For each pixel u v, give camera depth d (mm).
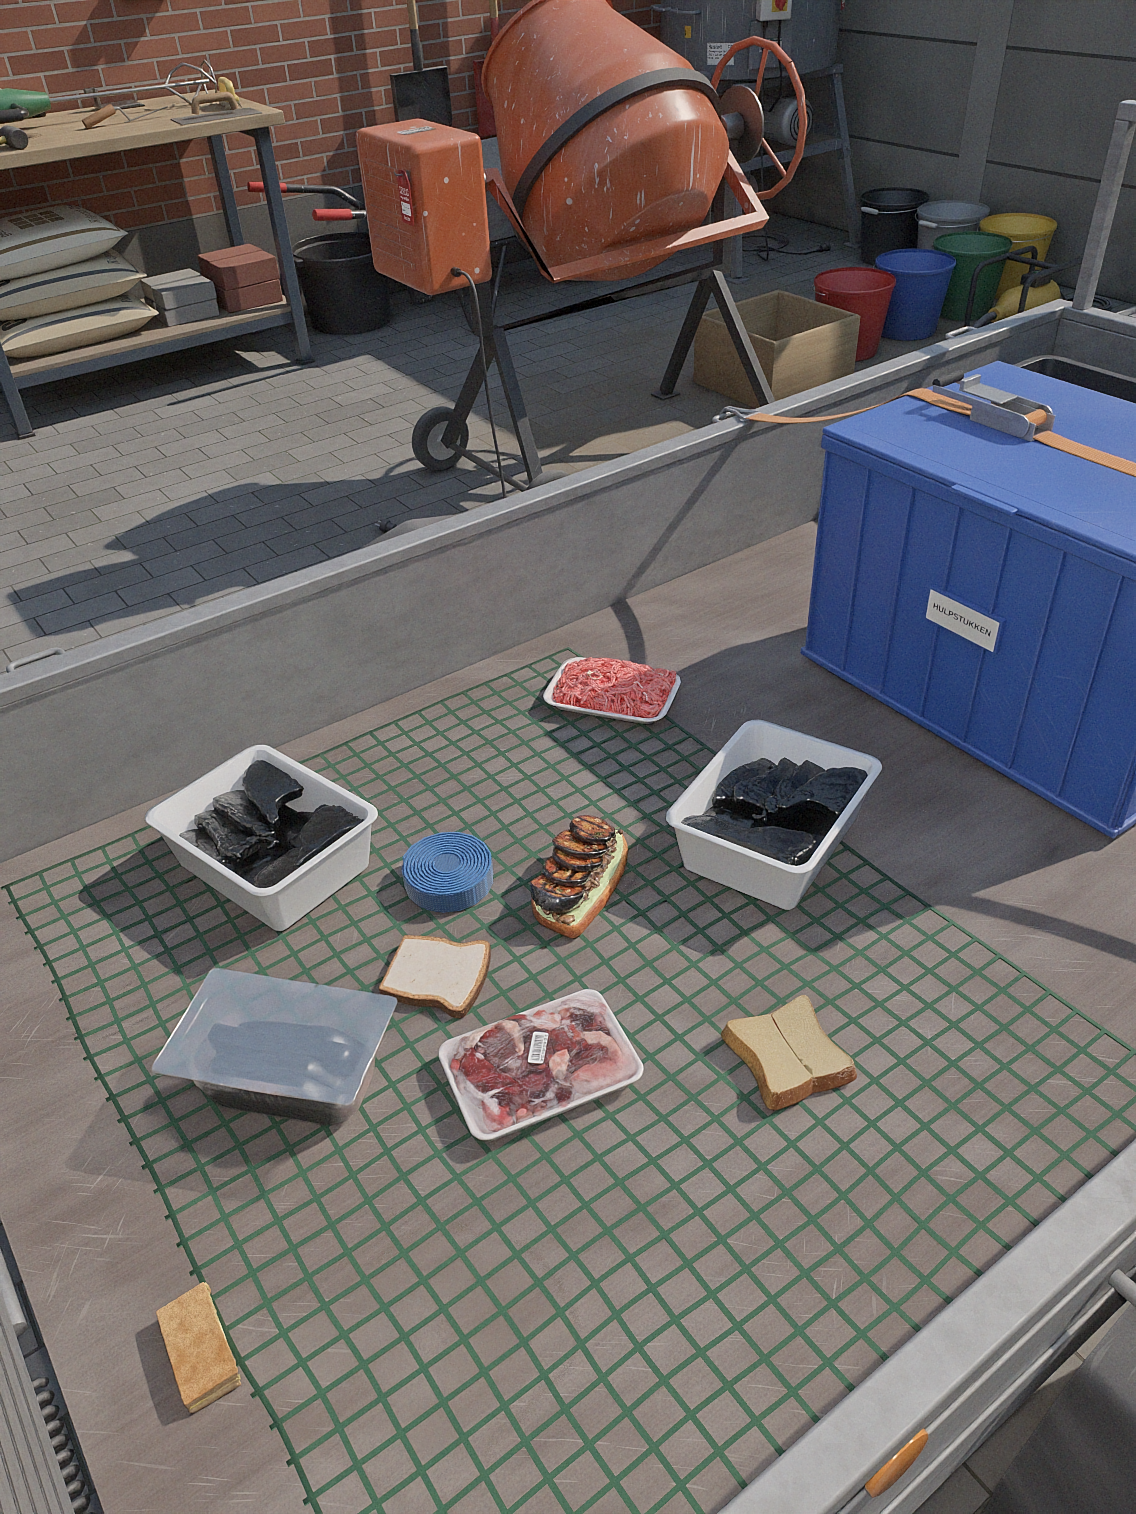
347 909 1585
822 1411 1065
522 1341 1121
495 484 3652
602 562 2107
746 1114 1307
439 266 2916
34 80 4074
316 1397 1091
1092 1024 1383
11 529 3548
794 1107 1312
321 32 4531
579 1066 1330
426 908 1571
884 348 4407
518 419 3284
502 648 2066
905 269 4525
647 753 1822
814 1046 1346
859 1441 801
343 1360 1119
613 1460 1041
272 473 3786
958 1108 1299
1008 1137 1272
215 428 4096
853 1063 1318
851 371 4115
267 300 4443
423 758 1838
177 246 4597
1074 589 1508
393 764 1829
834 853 1623
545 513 1972
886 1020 1400
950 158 5038
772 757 1714
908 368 2338
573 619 2135
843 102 5144
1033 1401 1496
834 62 4991
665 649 2050
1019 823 1660
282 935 1549
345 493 3648
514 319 4866
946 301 4578
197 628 1688
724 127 3368
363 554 1818
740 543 2305
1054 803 1666
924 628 1748
